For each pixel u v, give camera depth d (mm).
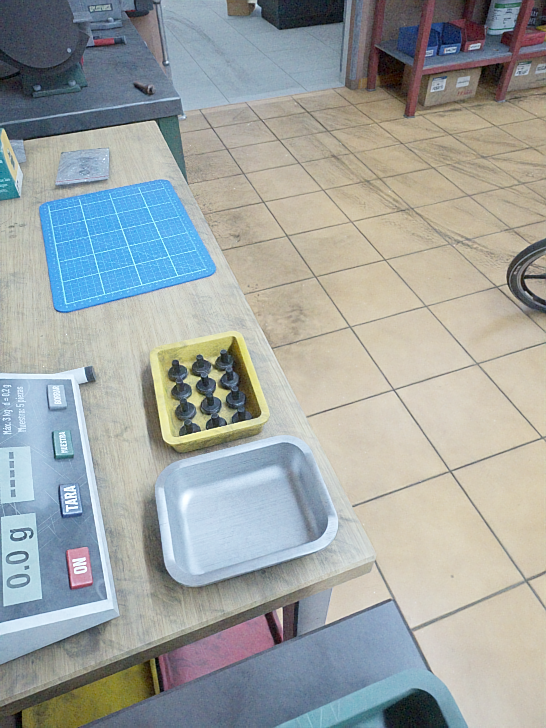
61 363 573
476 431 1573
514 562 1294
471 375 1733
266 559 380
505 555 1305
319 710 240
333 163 2847
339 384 1717
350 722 254
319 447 489
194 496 453
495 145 2964
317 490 419
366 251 2251
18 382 485
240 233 2372
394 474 1475
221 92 3657
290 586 400
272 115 3341
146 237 743
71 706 957
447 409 1634
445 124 3185
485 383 1707
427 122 3213
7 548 365
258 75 3892
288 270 2166
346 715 239
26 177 888
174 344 548
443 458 1509
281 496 451
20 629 330
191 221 776
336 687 284
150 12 2892
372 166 2812
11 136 1080
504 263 2170
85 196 831
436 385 1705
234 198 2599
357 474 1477
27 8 996
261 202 2568
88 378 544
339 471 1485
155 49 3029
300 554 382
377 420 1610
